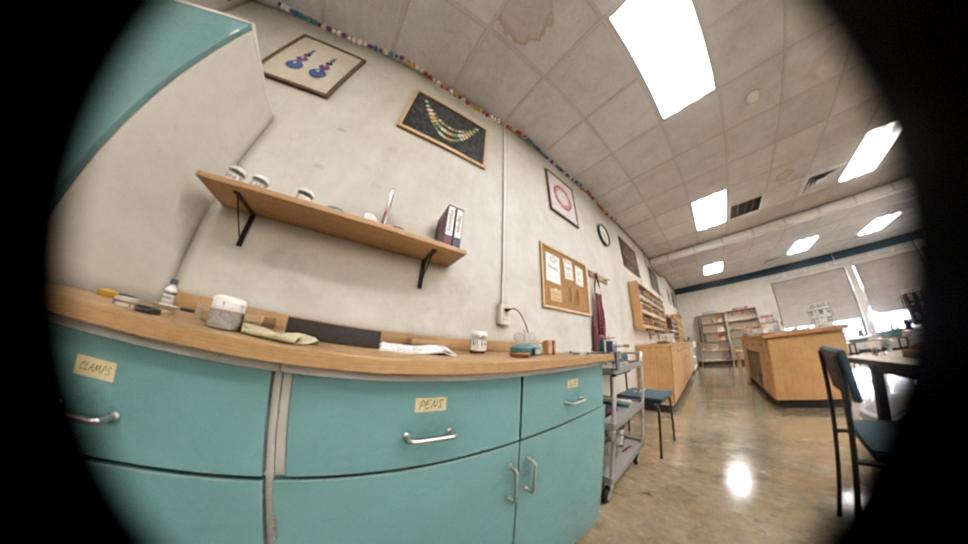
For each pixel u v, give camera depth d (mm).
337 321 707
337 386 290
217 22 227
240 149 532
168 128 229
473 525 332
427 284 978
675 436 1287
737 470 657
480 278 1176
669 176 2080
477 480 375
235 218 533
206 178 368
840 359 259
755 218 2331
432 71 1325
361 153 914
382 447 299
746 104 1007
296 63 729
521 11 896
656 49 936
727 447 903
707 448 978
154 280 297
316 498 209
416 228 1014
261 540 137
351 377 306
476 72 1340
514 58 1217
